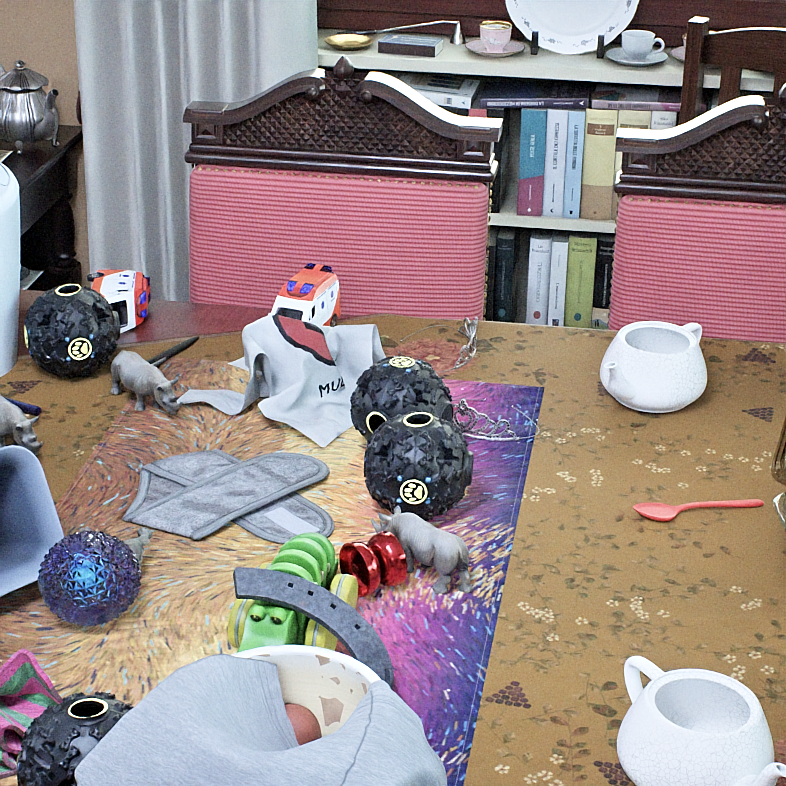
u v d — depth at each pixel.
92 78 3.228
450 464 1.835
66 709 1.382
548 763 1.509
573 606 1.737
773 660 1.656
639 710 1.454
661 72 3.251
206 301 2.582
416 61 3.316
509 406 2.145
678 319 2.458
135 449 2.027
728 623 1.713
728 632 1.698
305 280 2.298
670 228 2.431
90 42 3.199
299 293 2.279
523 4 3.357
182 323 2.370
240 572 1.593
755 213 2.415
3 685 1.535
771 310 2.428
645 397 2.105
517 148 3.578
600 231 3.403
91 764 1.338
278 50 3.164
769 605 1.744
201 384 2.190
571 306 3.490
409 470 1.822
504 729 1.552
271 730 1.374
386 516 1.795
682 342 2.184
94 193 3.313
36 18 3.328
